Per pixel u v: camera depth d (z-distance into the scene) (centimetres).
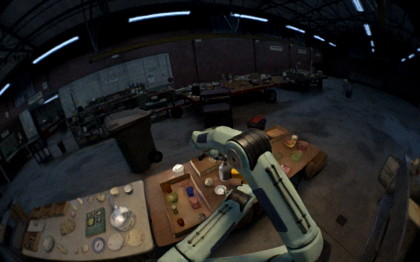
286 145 146.1
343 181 145.2
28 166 309.0
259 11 648.4
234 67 807.6
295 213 23.1
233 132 38.2
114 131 189.8
